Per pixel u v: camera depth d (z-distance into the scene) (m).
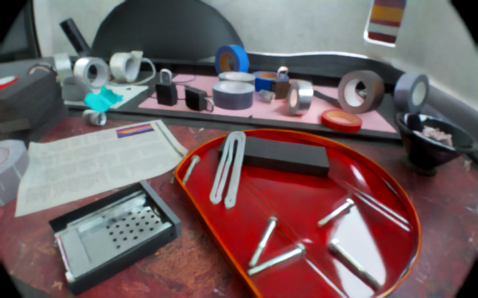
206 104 0.607
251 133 0.481
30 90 0.406
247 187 0.346
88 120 0.495
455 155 0.342
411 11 0.949
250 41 1.334
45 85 0.456
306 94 0.562
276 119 0.593
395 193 0.349
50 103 0.495
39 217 0.275
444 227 0.297
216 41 1.070
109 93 0.609
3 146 0.328
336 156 0.437
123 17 1.046
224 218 0.292
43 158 0.385
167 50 1.110
